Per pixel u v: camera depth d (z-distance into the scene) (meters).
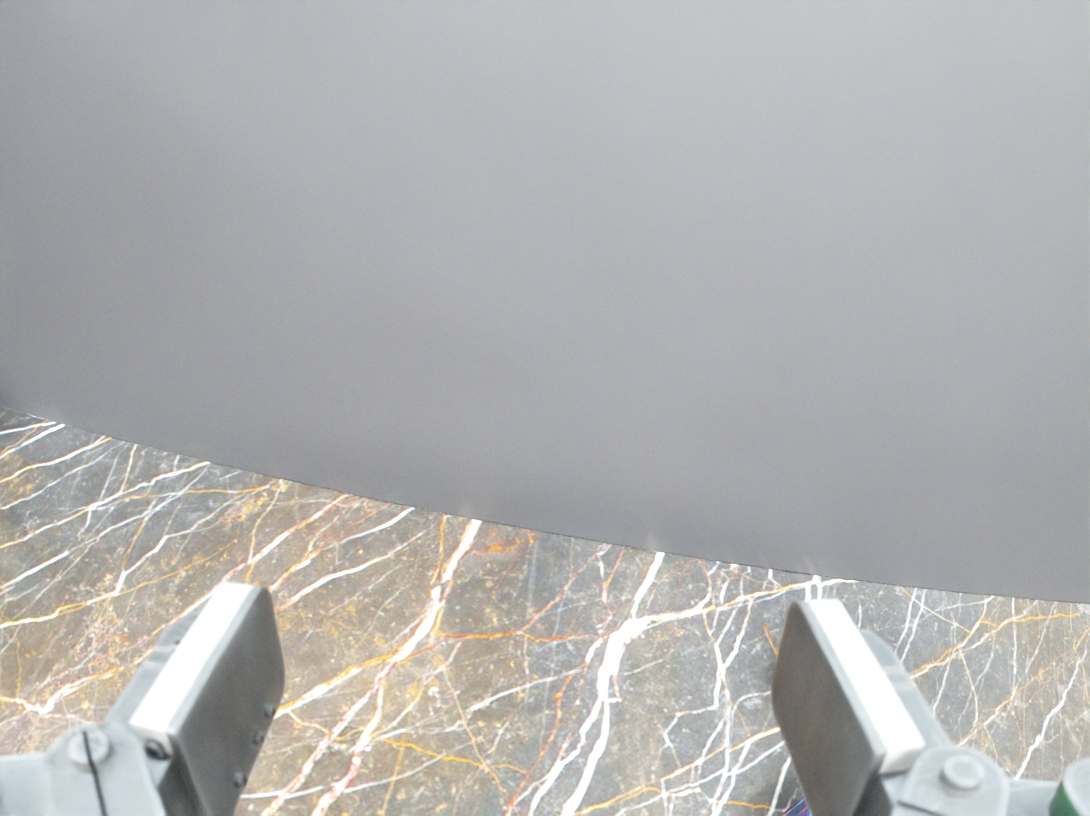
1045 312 0.412
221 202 0.436
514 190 0.414
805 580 0.596
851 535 0.564
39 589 0.471
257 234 0.450
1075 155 0.342
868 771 0.074
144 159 0.419
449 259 0.448
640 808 0.433
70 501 0.540
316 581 0.532
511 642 0.519
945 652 0.549
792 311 0.442
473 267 0.450
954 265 0.404
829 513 0.551
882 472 0.517
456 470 0.566
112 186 0.434
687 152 0.386
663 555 0.599
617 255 0.433
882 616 0.574
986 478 0.509
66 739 0.065
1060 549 0.552
